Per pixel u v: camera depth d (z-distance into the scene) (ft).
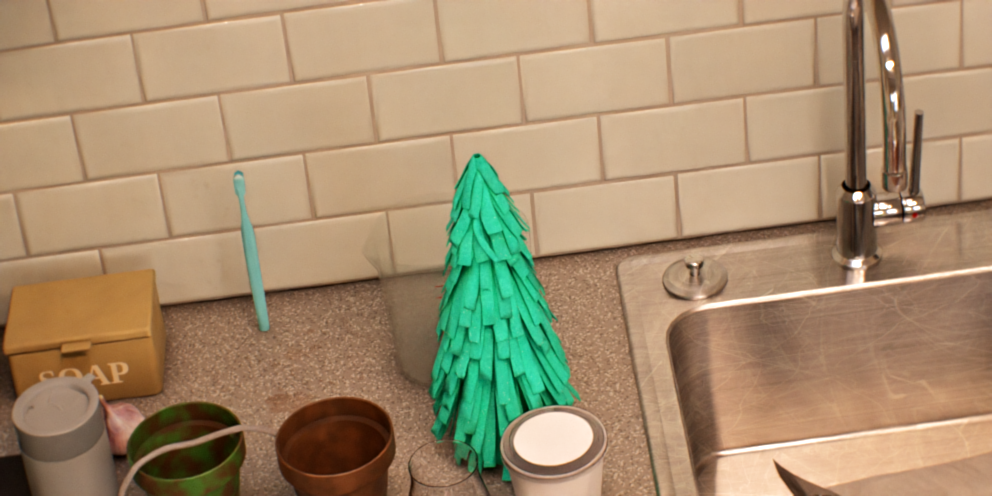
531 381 7.149
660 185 8.084
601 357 7.752
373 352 7.895
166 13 7.597
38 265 8.068
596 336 7.843
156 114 7.790
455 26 7.699
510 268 7.060
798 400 8.107
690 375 7.994
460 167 7.985
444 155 7.956
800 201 8.156
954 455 8.051
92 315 7.758
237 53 7.693
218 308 8.180
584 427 7.011
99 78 7.701
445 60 7.765
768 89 7.912
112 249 8.059
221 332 8.067
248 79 7.748
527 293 7.093
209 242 8.070
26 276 8.088
